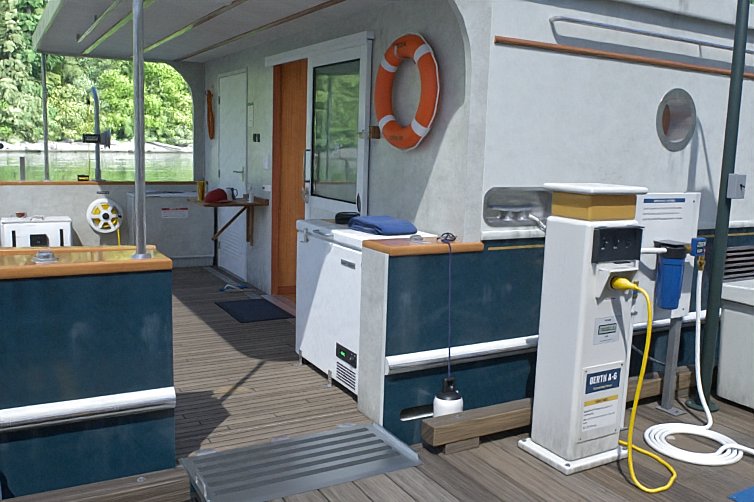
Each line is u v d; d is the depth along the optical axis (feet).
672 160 12.892
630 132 12.217
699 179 13.375
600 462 9.386
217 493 8.312
